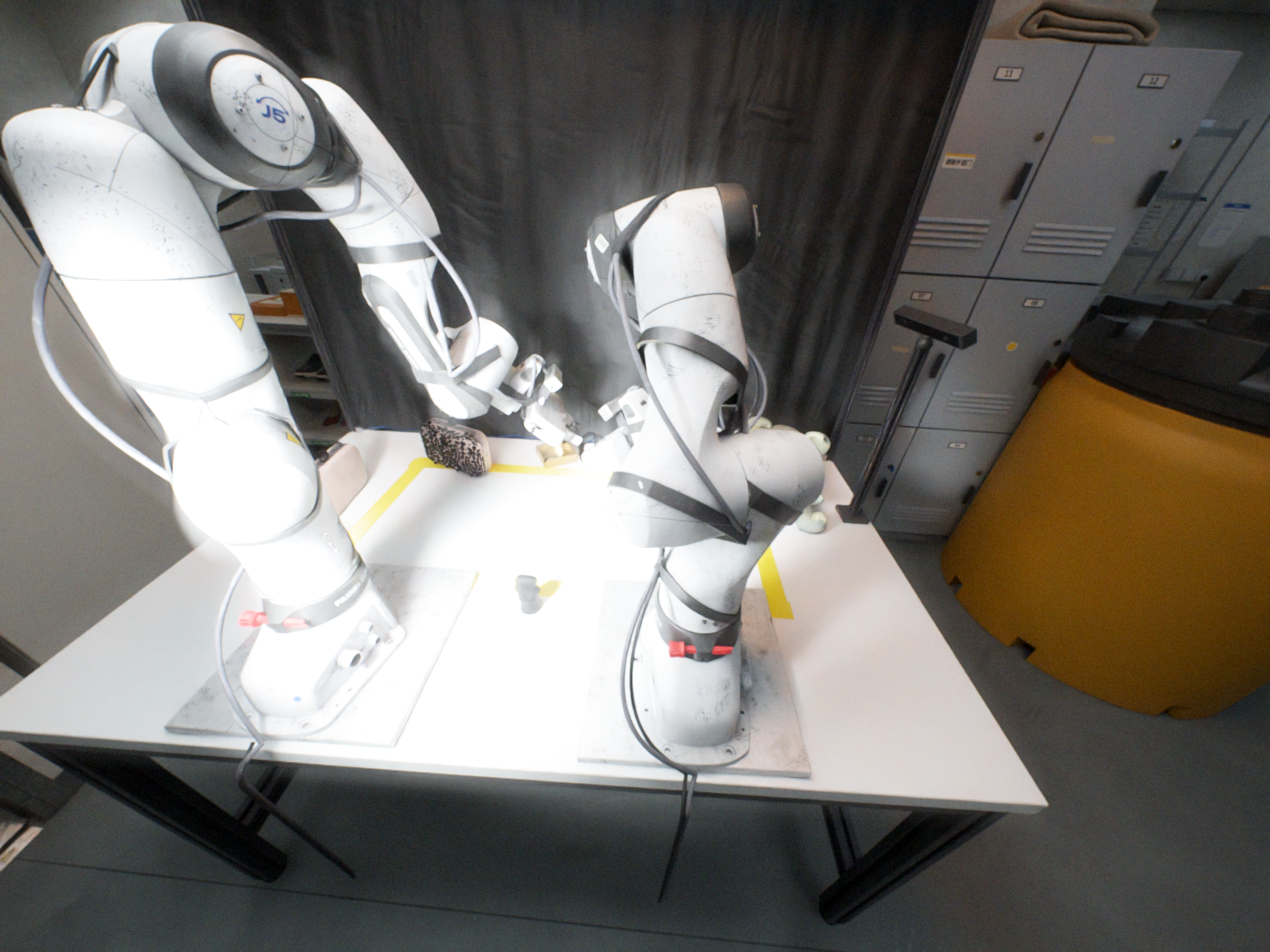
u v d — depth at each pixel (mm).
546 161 862
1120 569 1283
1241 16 2676
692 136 827
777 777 535
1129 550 1254
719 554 495
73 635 1124
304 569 517
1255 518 1057
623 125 826
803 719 597
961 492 1900
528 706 595
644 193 884
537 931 943
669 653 519
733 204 482
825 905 985
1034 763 1278
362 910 958
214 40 299
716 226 488
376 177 454
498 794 1154
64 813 1075
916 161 837
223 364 393
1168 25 2722
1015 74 1135
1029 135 1205
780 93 785
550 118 824
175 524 1349
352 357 1124
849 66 761
